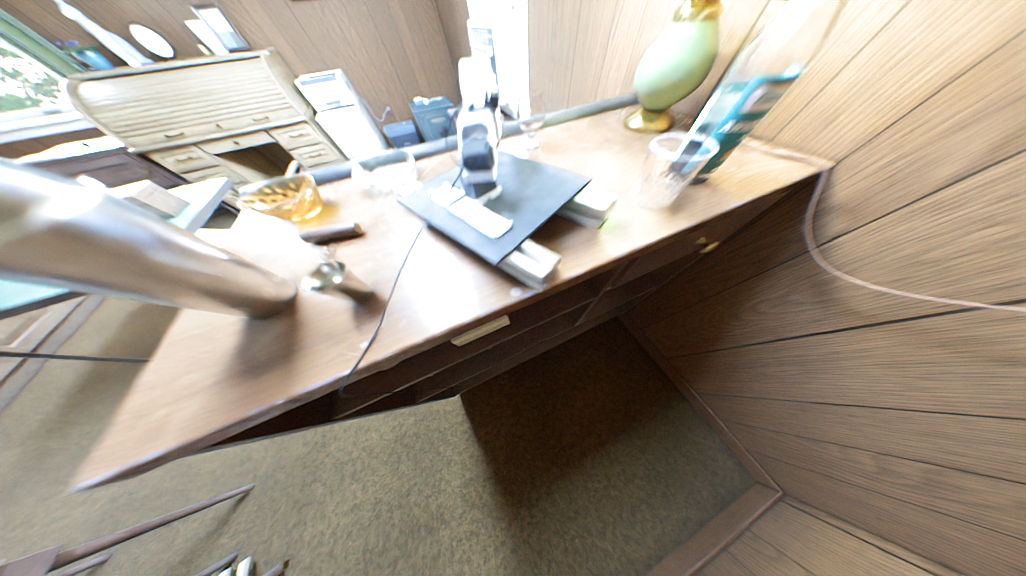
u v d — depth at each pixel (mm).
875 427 436
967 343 310
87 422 1065
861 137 317
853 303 393
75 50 1289
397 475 861
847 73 306
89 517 849
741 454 791
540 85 967
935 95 261
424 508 799
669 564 665
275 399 187
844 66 306
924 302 327
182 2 1361
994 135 243
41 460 979
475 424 947
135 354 1278
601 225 295
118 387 1162
